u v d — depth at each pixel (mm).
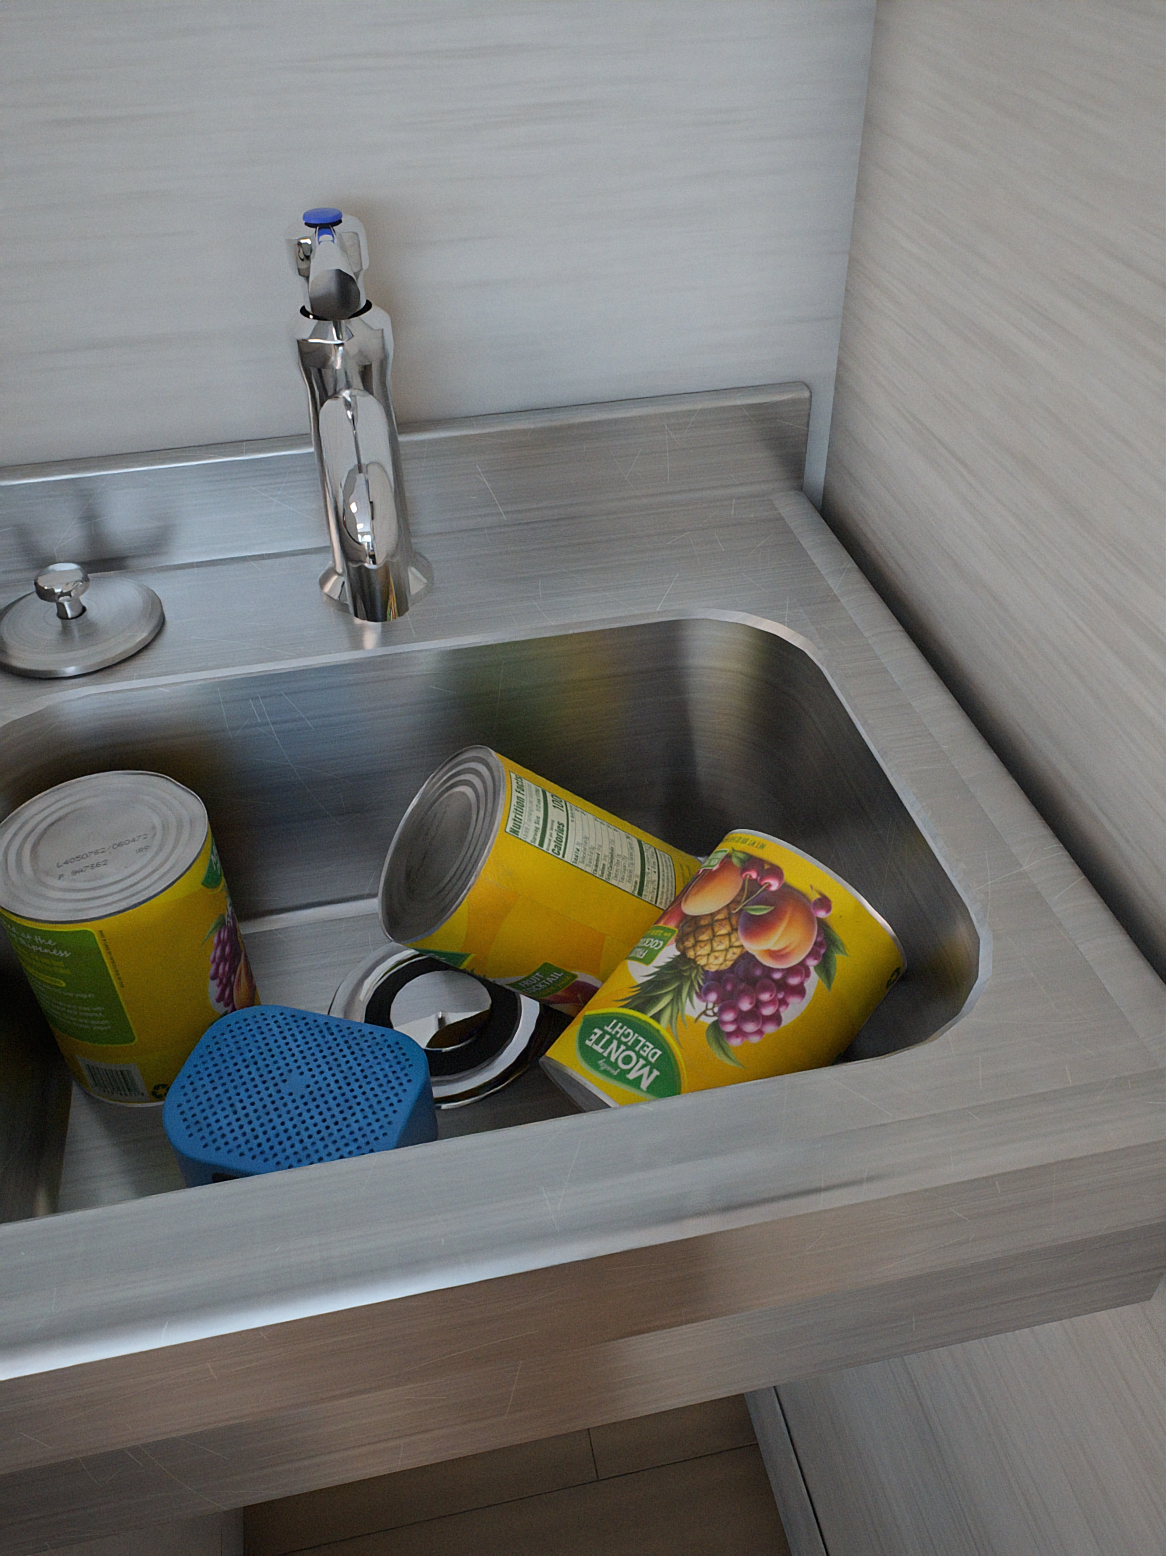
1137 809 378
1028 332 399
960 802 410
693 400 543
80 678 475
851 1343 357
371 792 519
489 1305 298
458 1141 316
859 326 527
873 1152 309
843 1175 304
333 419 417
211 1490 332
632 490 560
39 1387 279
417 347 514
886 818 429
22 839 438
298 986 515
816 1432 876
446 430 526
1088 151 354
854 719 450
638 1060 378
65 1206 440
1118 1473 452
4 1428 287
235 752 496
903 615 526
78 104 437
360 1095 422
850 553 574
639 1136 315
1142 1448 432
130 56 431
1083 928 365
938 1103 321
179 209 464
